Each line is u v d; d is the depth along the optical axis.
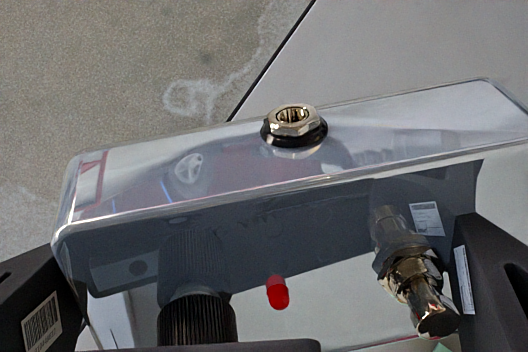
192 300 0.116
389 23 0.330
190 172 0.117
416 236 0.122
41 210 1.277
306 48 0.332
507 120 0.118
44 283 0.113
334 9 0.334
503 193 0.119
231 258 0.118
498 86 0.130
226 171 0.116
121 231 0.110
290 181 0.111
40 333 0.109
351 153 0.116
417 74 0.326
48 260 0.115
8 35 1.333
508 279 0.105
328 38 0.332
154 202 0.111
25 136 1.300
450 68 0.325
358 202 0.114
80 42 1.318
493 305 0.101
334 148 0.118
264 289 0.125
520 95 0.320
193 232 0.112
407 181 0.113
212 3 1.306
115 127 1.288
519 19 0.325
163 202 0.110
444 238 0.124
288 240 0.117
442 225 0.121
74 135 1.292
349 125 0.124
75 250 0.111
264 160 0.118
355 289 0.130
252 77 1.279
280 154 0.119
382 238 0.121
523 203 0.121
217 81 1.284
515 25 0.325
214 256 0.117
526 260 0.109
